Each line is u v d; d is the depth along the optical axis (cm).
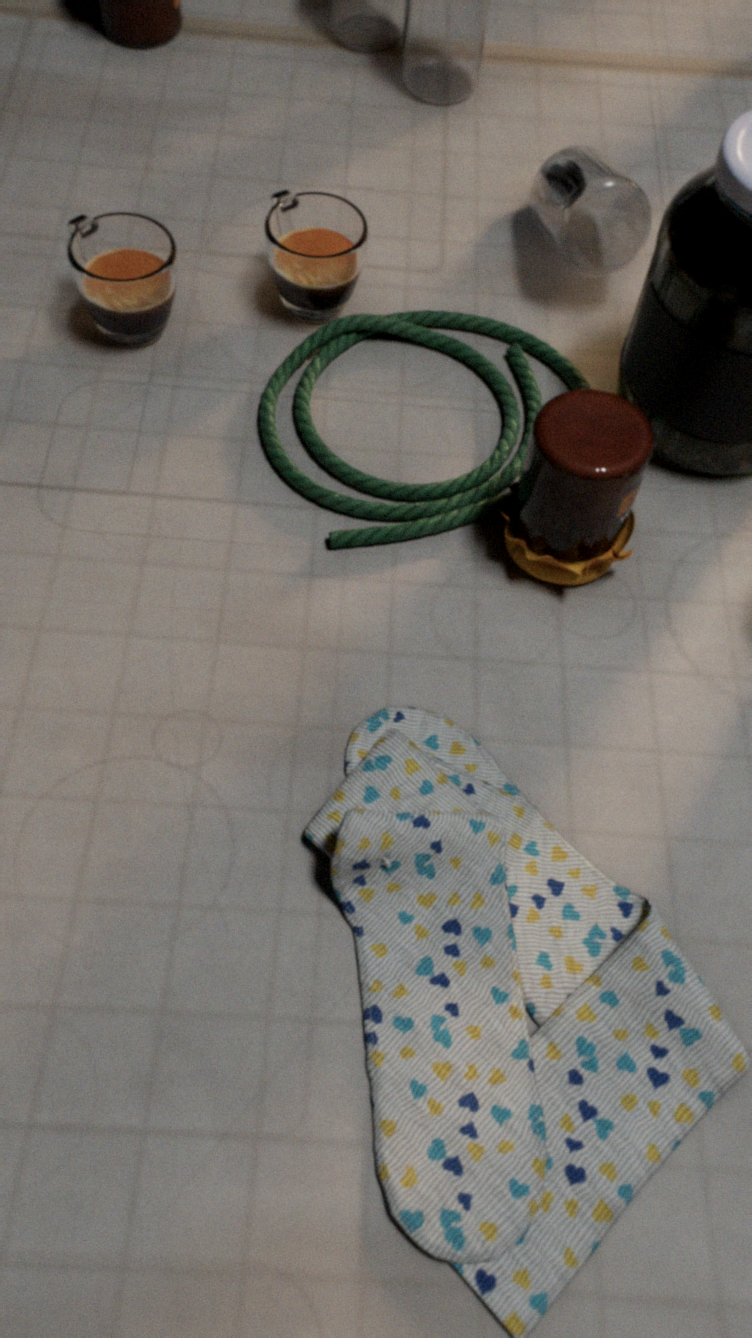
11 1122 51.2
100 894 56.9
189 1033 53.6
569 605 68.0
